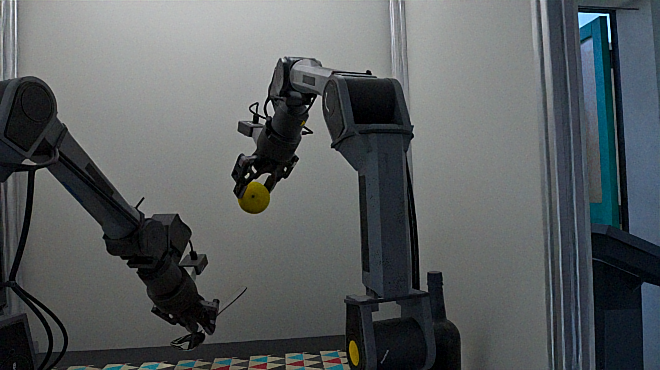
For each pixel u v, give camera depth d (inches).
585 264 17.90
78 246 39.61
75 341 39.35
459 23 29.69
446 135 32.87
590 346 17.85
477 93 27.46
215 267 40.78
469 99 28.66
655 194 76.20
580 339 17.81
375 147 19.10
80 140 39.87
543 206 18.85
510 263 24.16
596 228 42.13
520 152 22.77
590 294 17.89
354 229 42.15
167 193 40.52
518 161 23.00
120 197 25.38
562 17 18.17
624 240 40.34
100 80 40.18
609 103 84.84
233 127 41.28
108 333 39.67
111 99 40.24
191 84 40.99
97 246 39.78
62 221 39.52
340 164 42.18
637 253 41.24
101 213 24.97
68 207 39.61
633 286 49.35
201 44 41.18
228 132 41.22
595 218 89.37
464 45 29.06
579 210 17.93
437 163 34.98
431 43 35.24
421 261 39.89
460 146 30.39
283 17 42.01
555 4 18.13
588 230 17.95
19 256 18.33
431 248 37.09
